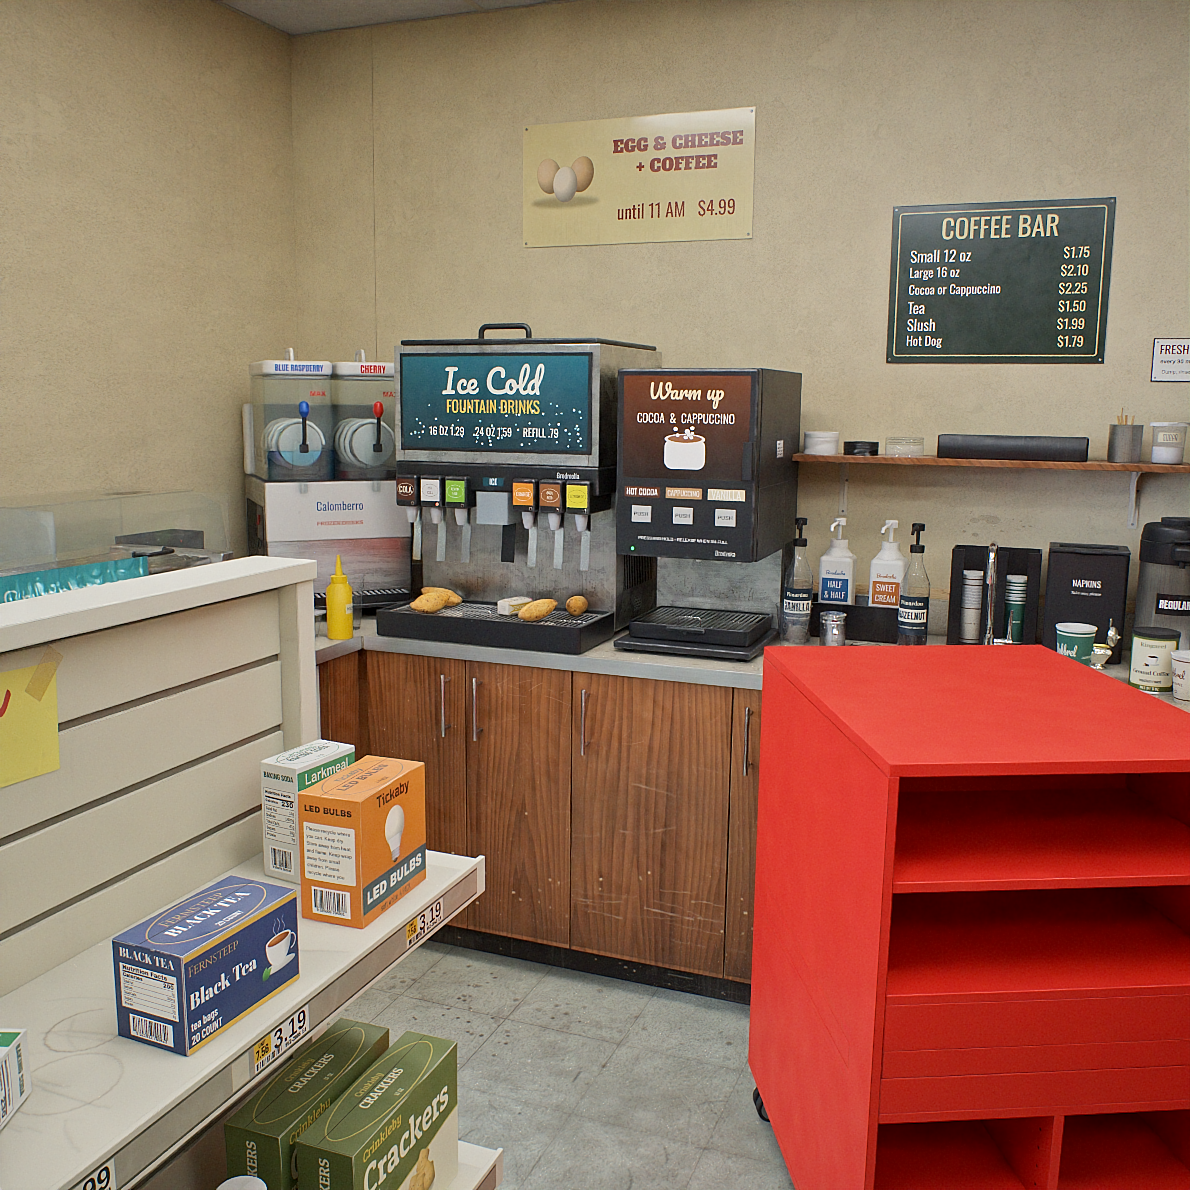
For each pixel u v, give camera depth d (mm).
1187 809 1911
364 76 3690
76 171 2997
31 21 2830
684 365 3442
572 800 3014
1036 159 3011
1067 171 2988
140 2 3156
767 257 3306
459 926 3203
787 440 3090
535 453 3036
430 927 1098
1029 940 1882
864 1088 1754
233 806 1166
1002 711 1931
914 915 1973
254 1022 880
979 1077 1737
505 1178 2318
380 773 1095
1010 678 2165
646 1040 2832
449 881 1134
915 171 3125
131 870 1043
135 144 3180
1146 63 2885
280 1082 1111
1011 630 2956
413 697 3148
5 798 903
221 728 1141
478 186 3601
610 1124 2498
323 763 1145
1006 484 3157
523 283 3593
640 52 3353
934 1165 1911
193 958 828
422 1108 1124
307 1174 1026
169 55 3273
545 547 3222
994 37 3004
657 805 2926
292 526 3327
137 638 1025
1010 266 3068
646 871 2965
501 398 3047
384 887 1070
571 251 3520
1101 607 2897
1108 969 1785
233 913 889
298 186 3838
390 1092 1098
